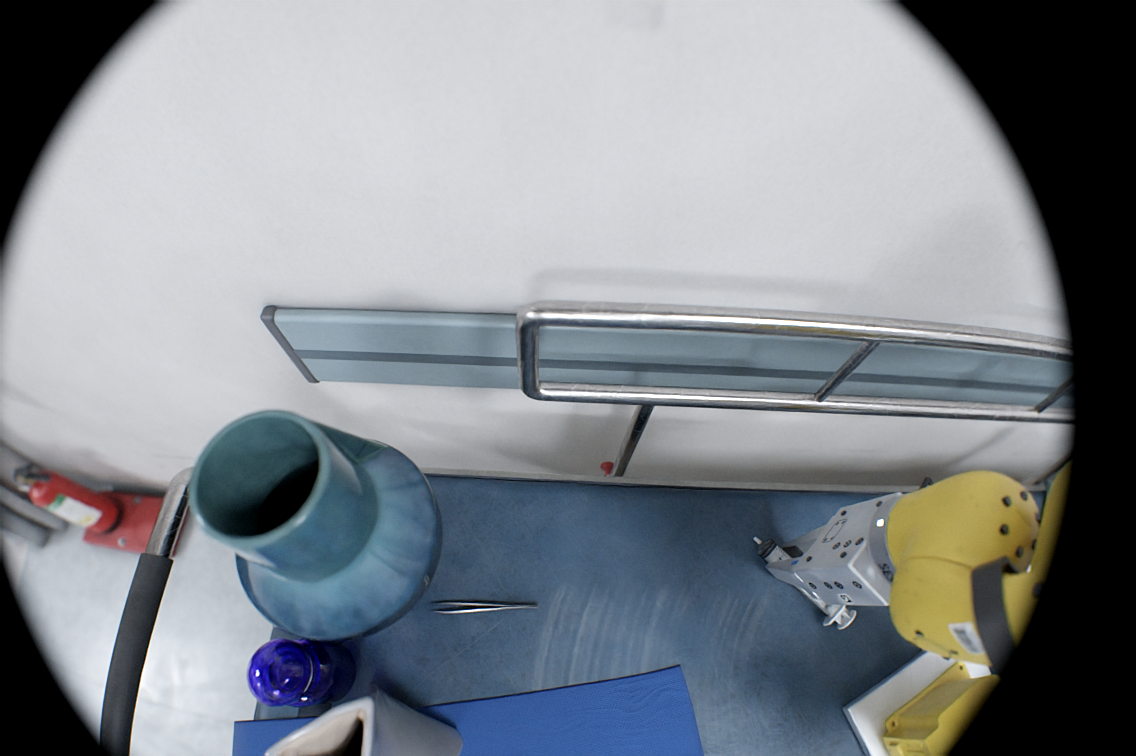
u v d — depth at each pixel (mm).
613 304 387
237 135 369
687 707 460
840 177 371
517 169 393
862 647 482
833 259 450
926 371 565
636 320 384
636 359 588
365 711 300
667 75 316
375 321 554
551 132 362
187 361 696
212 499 291
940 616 236
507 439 875
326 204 433
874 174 363
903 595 267
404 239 468
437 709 466
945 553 256
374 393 750
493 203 425
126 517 1315
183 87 328
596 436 841
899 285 471
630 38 296
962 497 265
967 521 254
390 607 362
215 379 740
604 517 566
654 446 863
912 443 795
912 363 553
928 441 785
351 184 413
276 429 317
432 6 284
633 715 459
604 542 550
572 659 490
